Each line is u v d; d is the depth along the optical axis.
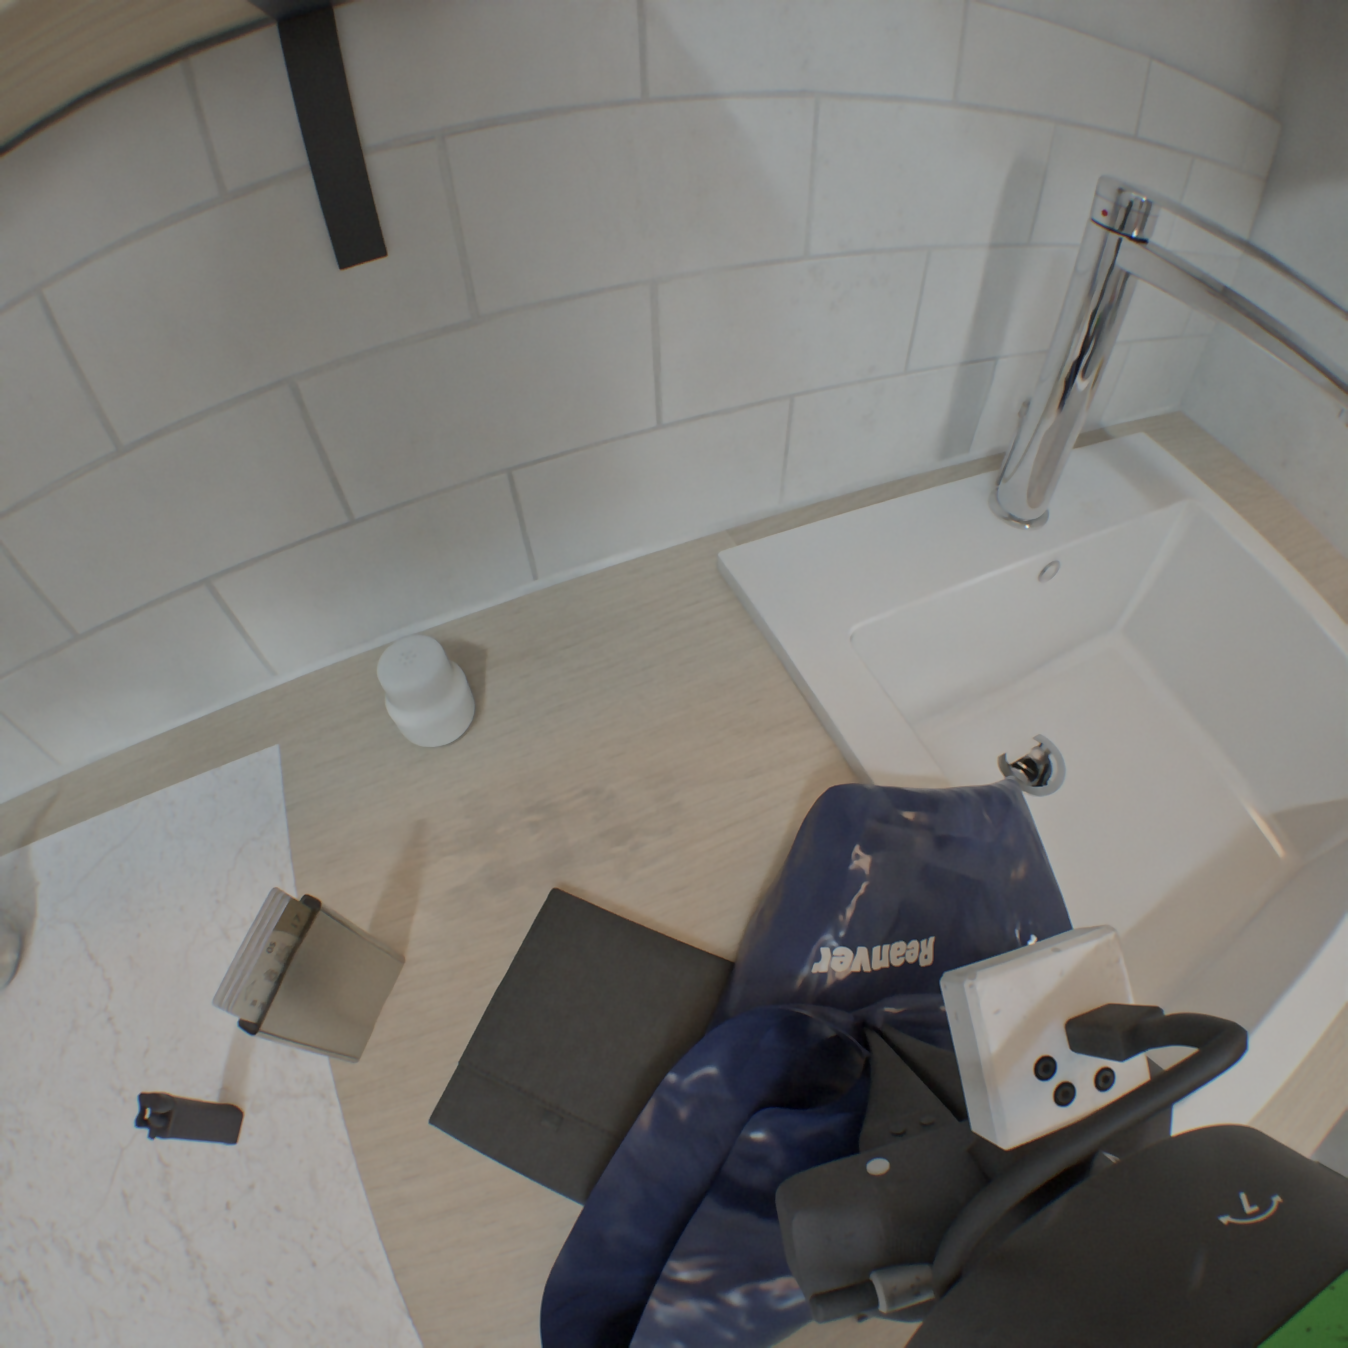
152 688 0.389
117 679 0.369
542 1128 0.266
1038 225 0.391
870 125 0.301
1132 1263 0.062
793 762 0.392
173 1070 0.280
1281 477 0.553
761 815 0.373
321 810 0.378
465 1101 0.273
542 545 0.455
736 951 0.328
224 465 0.310
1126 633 0.650
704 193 0.307
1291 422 0.515
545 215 0.287
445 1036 0.303
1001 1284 0.074
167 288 0.230
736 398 0.425
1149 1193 0.073
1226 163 0.378
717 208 0.317
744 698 0.419
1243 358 0.540
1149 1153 0.082
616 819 0.374
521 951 0.316
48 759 0.381
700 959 0.313
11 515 0.258
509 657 0.443
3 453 0.234
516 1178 0.263
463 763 0.396
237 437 0.303
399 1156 0.267
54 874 0.344
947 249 0.387
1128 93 0.310
